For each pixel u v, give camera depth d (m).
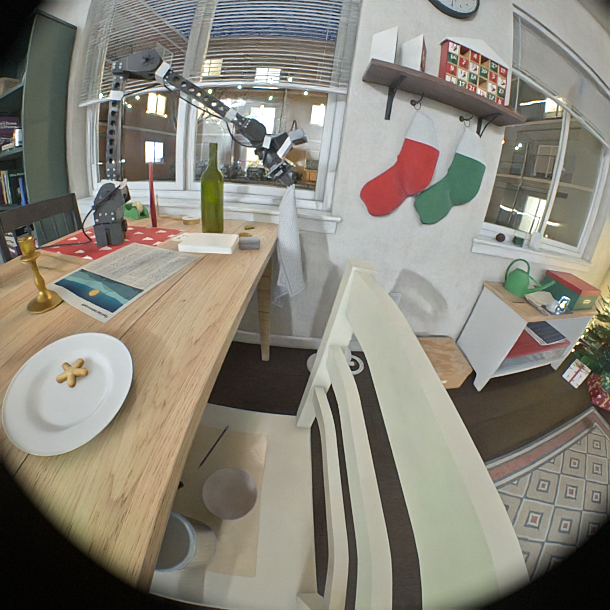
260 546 0.182
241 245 0.595
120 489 0.083
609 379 0.730
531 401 0.885
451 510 0.060
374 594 0.052
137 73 0.391
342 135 0.863
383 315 0.198
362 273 0.265
